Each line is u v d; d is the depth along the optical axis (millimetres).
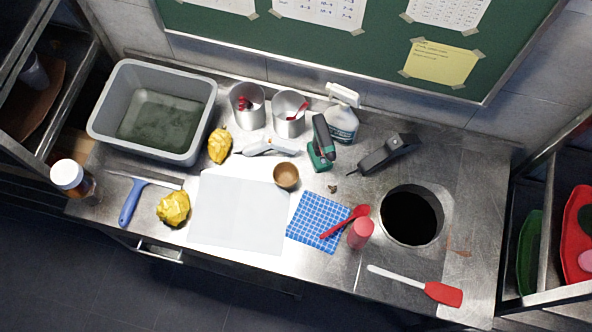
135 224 1380
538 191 1598
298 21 1133
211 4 1162
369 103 1417
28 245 2236
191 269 2203
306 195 1396
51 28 1486
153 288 2169
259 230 1376
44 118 1393
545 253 1223
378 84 1313
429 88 1239
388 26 1065
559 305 1104
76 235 2256
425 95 1259
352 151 1472
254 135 1489
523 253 1515
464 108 1308
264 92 1492
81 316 2121
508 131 1354
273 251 1353
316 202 1393
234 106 1479
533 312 1453
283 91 1402
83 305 2139
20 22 1203
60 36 1500
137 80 1506
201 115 1479
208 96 1479
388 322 2124
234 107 1381
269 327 2111
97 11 1356
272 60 1345
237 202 1407
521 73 1113
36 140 1367
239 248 1356
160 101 1504
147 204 1403
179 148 1446
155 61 1497
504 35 995
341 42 1163
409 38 1083
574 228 1280
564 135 1240
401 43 1106
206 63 1458
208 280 2184
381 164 1412
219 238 1366
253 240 1365
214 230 1374
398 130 1484
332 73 1282
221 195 1414
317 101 1454
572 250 1258
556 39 987
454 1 946
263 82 1456
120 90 1456
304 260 1346
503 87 1178
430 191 1422
